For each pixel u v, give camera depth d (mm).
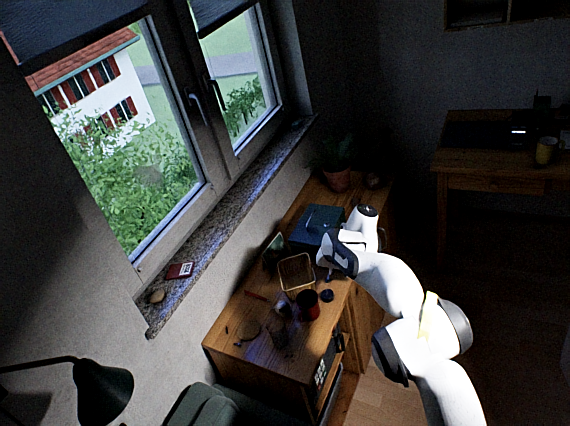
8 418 937
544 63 2055
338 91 2492
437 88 2387
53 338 1015
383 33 2354
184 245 1586
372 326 2021
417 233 2744
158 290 1384
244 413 1433
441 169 1997
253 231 1793
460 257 2487
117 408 813
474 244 2537
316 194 2090
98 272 1112
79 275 1062
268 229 1906
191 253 1535
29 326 959
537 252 2364
